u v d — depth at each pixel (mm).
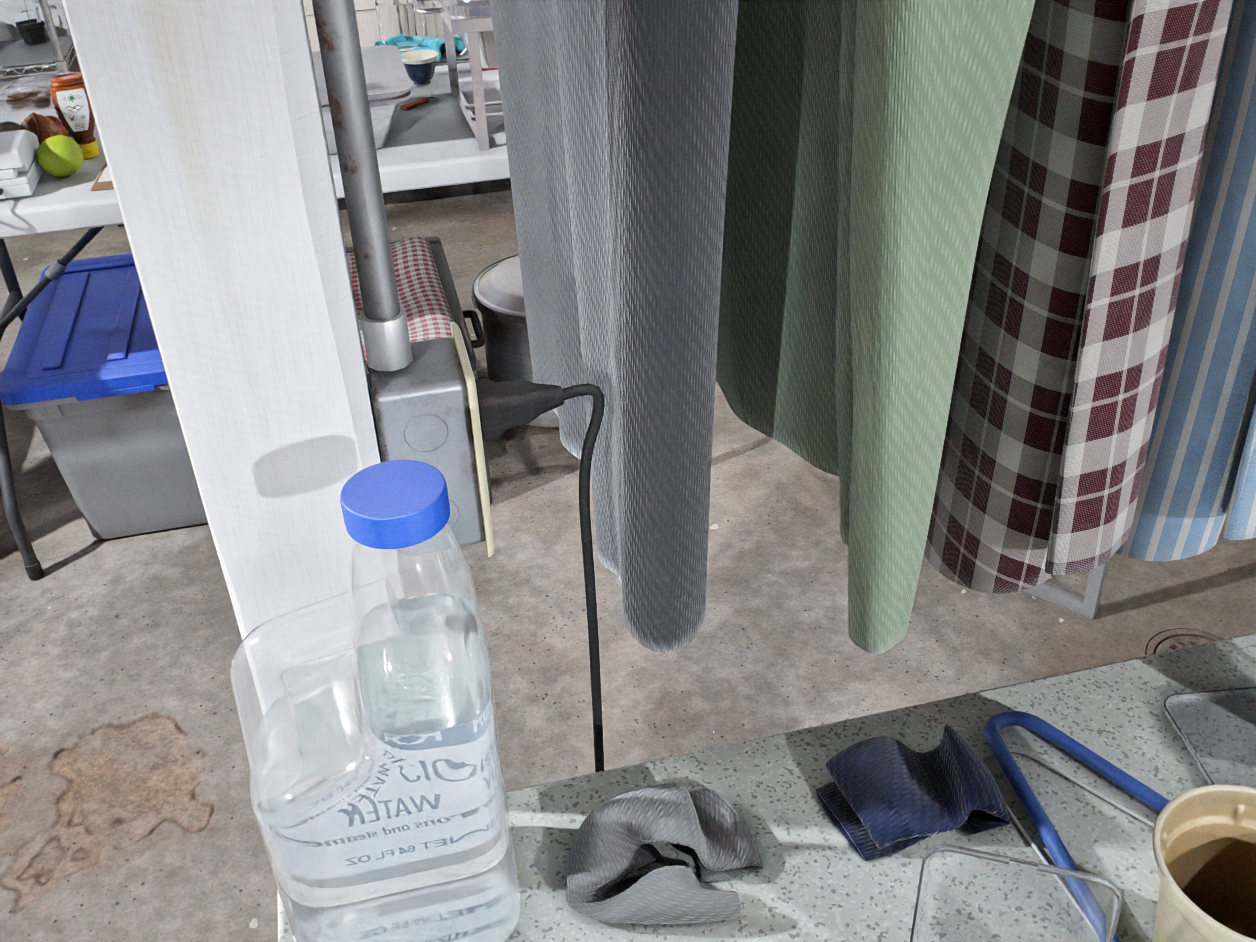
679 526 679
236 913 1708
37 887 1759
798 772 718
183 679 2115
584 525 707
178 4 473
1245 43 649
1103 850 664
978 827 669
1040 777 709
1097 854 662
